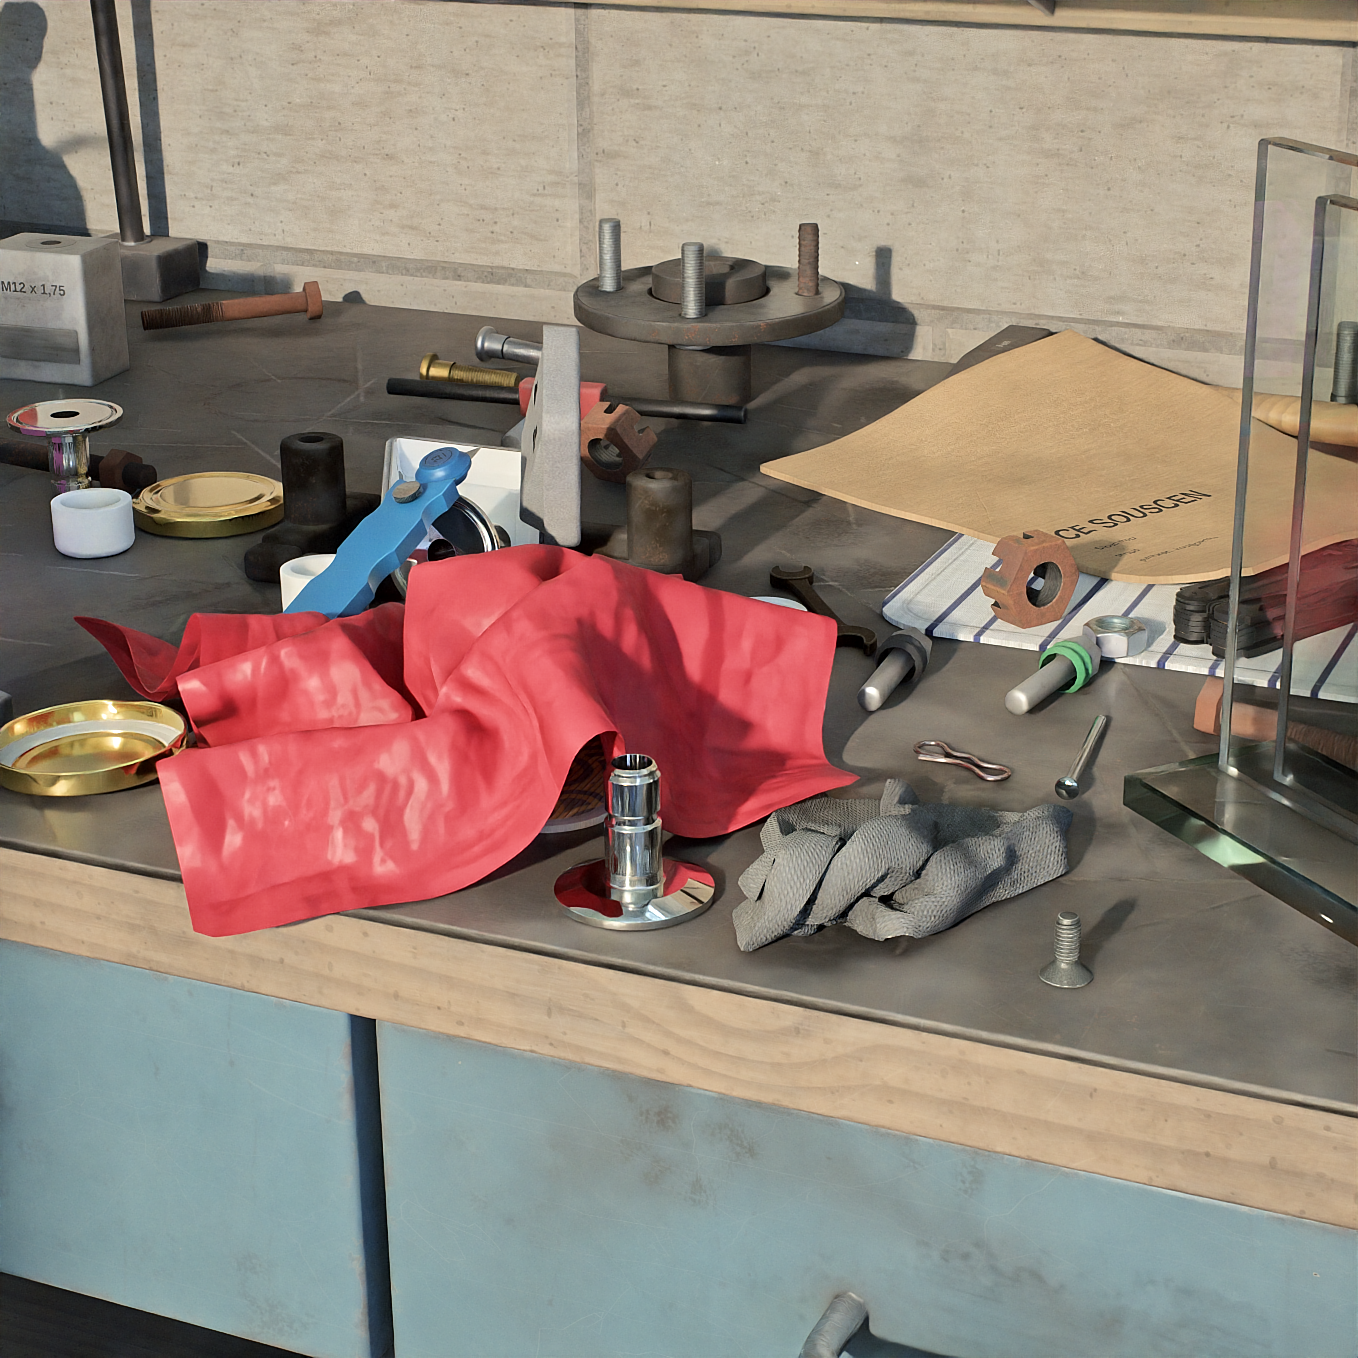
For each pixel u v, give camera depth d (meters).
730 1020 0.819
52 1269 0.991
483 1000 0.855
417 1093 0.892
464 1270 0.909
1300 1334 0.786
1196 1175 0.771
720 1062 0.825
